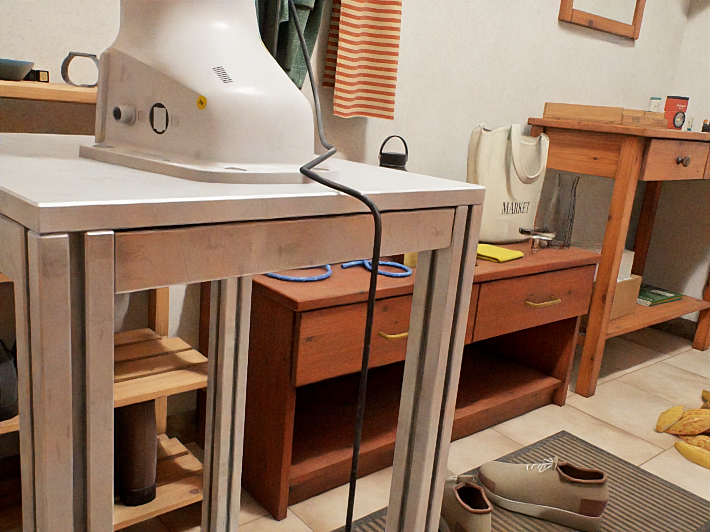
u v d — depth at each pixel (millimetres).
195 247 399
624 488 1531
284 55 1355
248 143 482
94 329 364
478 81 1905
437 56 1775
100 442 384
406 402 644
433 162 1868
